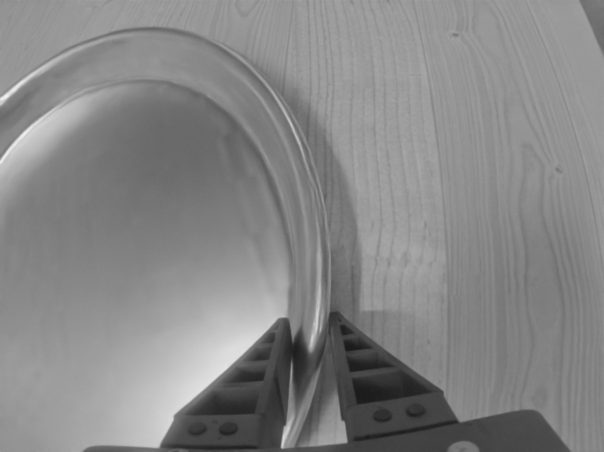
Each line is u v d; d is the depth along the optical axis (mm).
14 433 185
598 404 132
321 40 231
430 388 81
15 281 222
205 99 232
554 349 146
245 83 186
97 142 242
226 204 203
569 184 168
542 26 203
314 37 234
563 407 136
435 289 169
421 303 168
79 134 250
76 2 337
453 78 203
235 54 189
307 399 129
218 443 70
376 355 110
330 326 142
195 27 264
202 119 226
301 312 147
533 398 141
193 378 176
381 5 233
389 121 201
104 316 197
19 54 331
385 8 232
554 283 156
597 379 136
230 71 193
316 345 134
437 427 61
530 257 163
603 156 171
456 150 188
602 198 162
